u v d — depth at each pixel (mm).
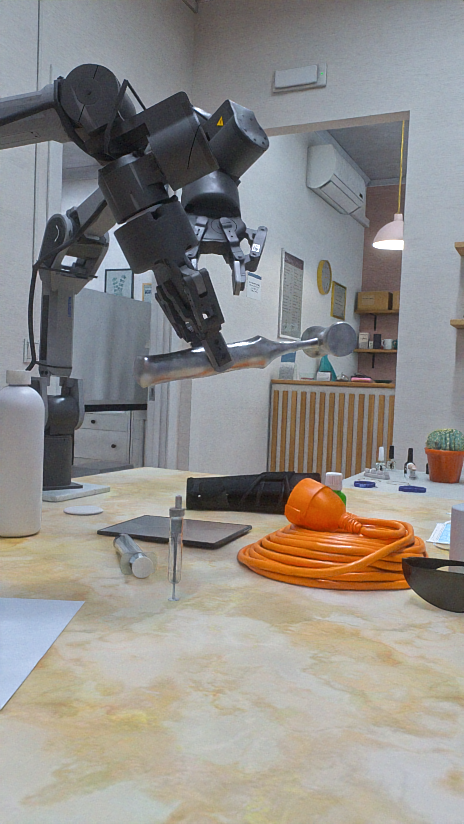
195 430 3561
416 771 366
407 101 3033
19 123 702
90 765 359
